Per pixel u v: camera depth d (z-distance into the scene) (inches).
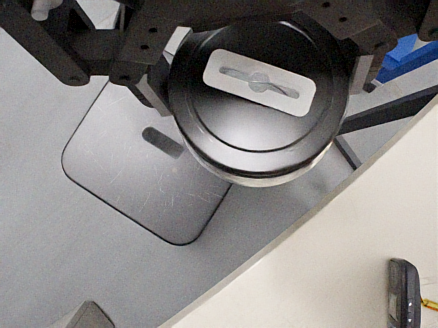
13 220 40.32
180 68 5.92
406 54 35.08
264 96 5.71
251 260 13.28
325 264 12.86
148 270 41.03
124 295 40.72
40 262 40.29
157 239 41.26
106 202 22.59
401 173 13.20
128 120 22.86
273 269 12.73
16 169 40.62
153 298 40.91
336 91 5.59
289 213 42.29
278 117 5.69
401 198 13.15
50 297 40.16
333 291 12.83
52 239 40.52
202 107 5.85
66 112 41.28
